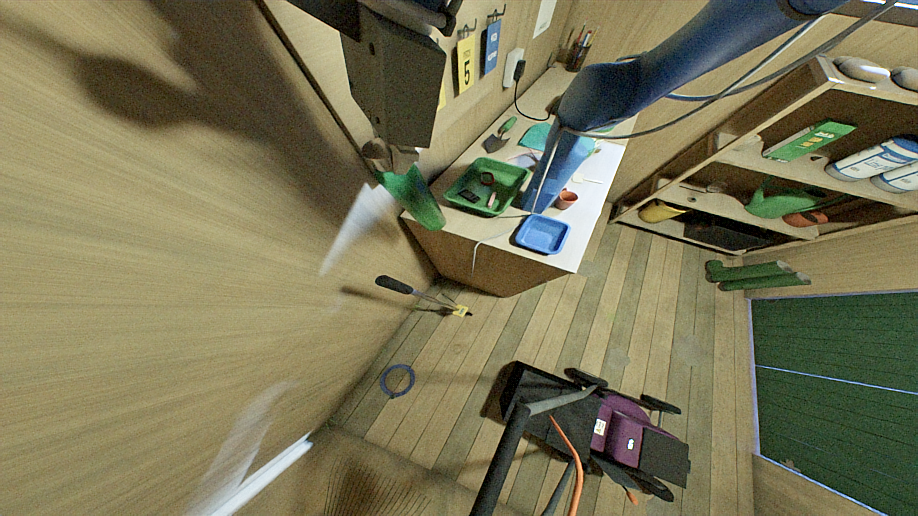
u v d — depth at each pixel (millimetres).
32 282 155
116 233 176
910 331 837
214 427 385
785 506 857
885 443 763
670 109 1028
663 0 745
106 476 270
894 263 944
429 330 1196
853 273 1036
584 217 549
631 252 1525
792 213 1166
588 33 840
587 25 863
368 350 921
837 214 1211
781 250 1360
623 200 1632
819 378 970
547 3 632
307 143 267
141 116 158
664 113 1052
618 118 285
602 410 879
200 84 173
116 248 180
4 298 149
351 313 607
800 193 1038
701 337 1262
